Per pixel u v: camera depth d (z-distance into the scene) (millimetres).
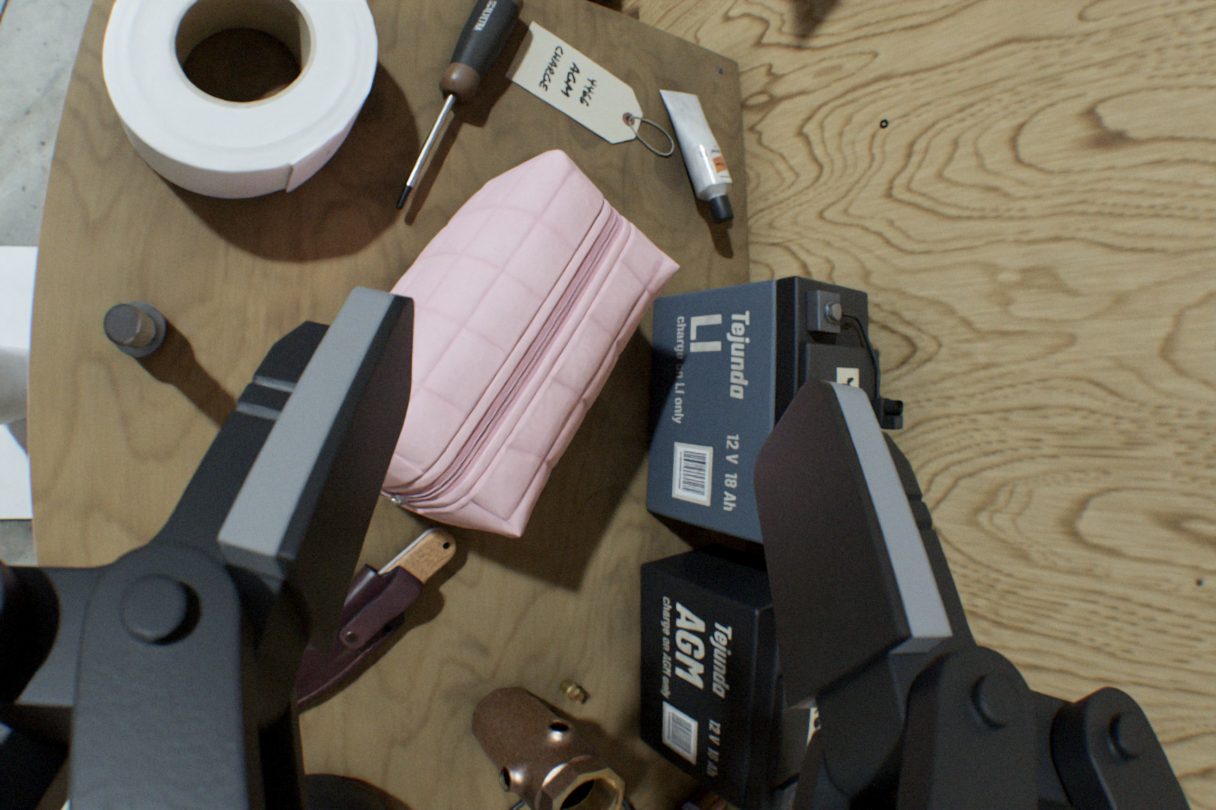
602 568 437
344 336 59
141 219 284
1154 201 256
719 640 374
